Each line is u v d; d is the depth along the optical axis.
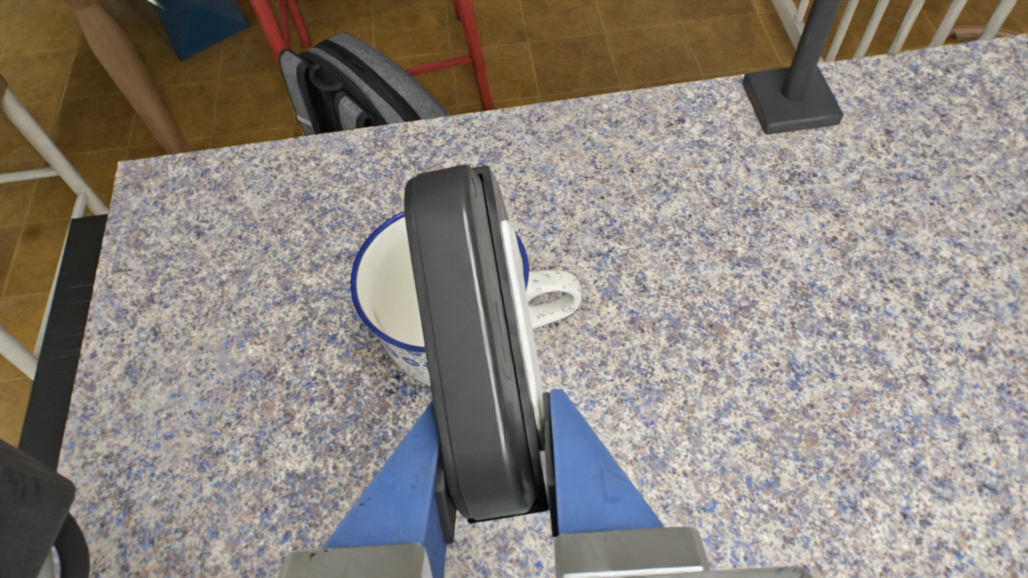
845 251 0.503
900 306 0.478
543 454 0.187
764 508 0.414
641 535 0.133
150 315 0.506
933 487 0.416
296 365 0.479
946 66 0.592
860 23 1.835
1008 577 0.389
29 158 1.742
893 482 0.418
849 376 0.454
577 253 0.515
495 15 1.930
